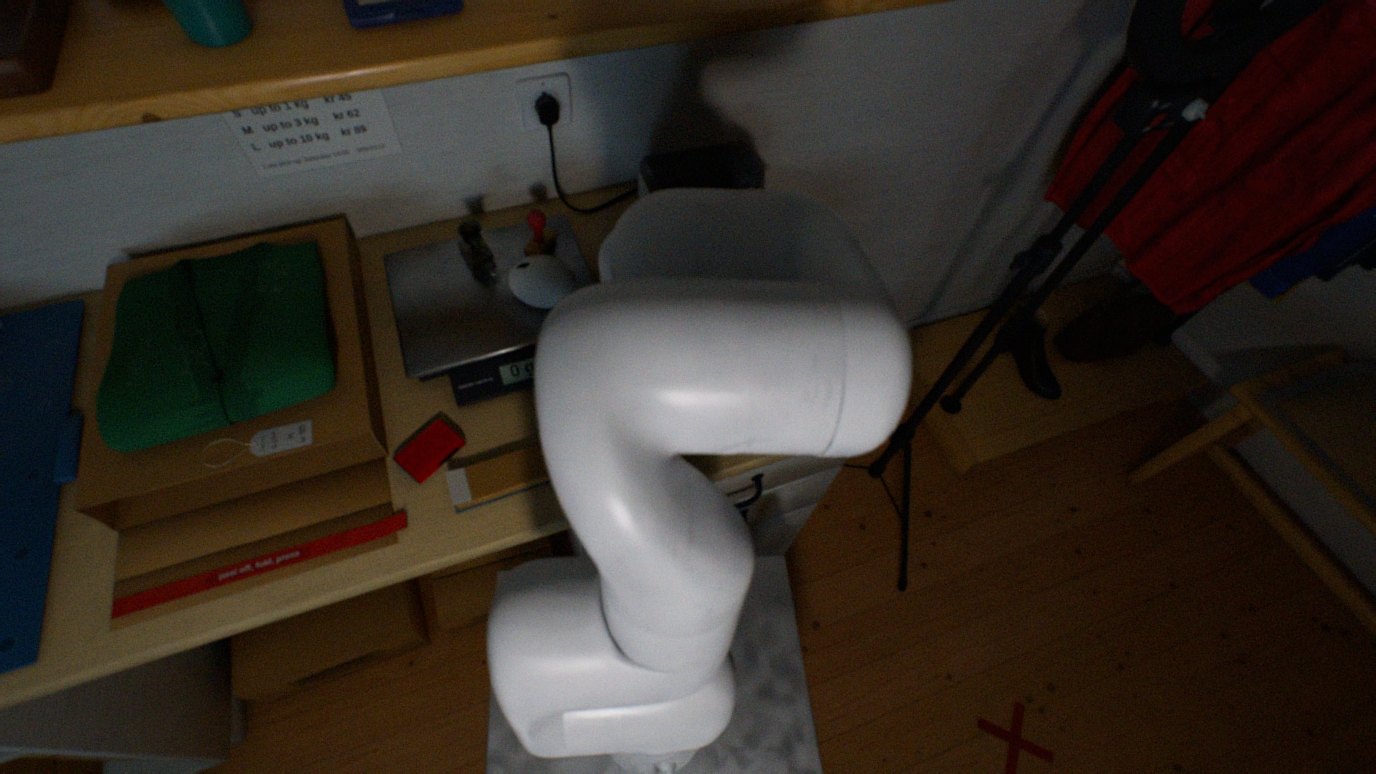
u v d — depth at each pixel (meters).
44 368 0.860
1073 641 1.607
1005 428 1.786
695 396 0.265
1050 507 1.805
